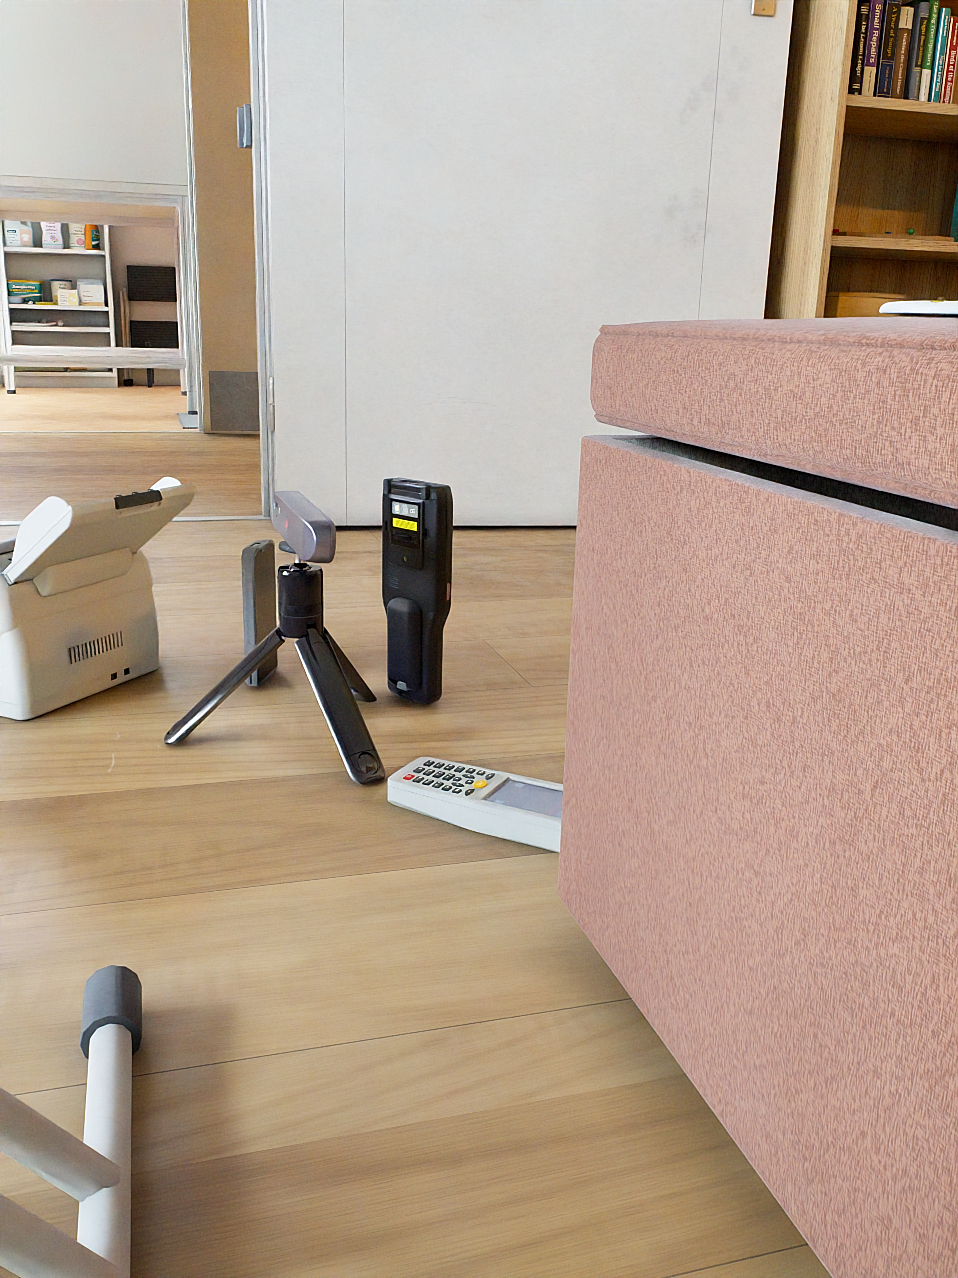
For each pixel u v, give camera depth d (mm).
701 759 519
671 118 1994
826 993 430
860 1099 412
